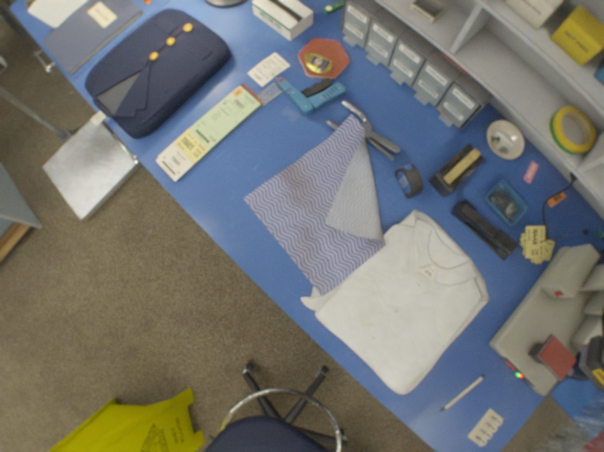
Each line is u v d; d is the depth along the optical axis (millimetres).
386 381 753
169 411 1352
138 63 869
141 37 891
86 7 945
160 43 886
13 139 1803
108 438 995
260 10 907
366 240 834
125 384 1583
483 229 804
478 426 762
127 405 1475
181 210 1729
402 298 798
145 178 1757
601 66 503
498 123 871
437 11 706
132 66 867
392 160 856
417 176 796
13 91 1861
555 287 718
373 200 844
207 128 875
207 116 881
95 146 1705
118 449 1009
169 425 1320
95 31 927
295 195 855
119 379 1587
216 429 1553
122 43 886
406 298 799
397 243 814
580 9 475
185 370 1600
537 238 816
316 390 1588
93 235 1707
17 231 1614
